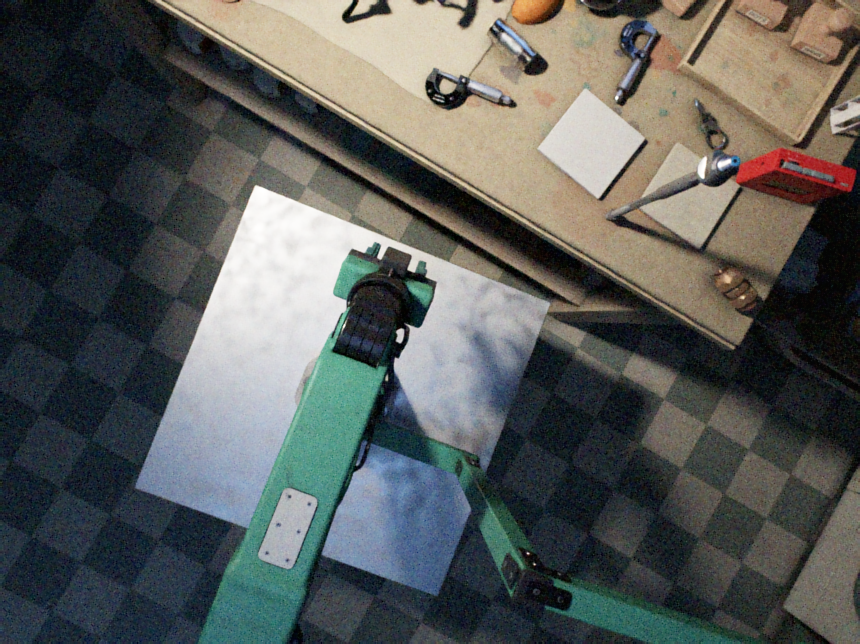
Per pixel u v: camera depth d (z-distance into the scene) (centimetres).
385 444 90.2
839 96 85.3
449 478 99.8
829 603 161.4
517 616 170.7
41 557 161.5
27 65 161.7
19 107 161.5
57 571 161.8
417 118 80.9
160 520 163.7
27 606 161.2
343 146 137.0
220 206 165.2
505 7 81.8
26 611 161.2
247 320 97.5
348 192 167.8
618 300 119.5
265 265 97.7
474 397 100.1
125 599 163.0
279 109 137.1
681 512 174.3
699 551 174.7
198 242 164.8
